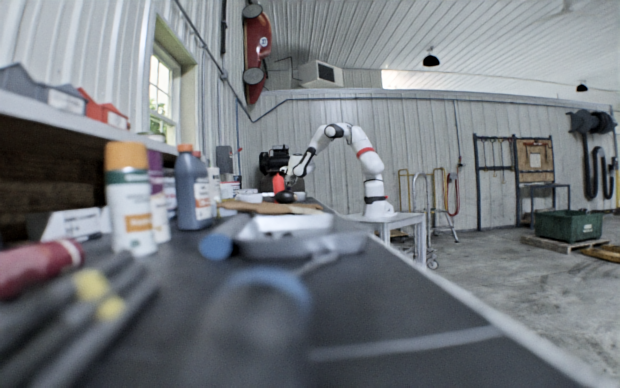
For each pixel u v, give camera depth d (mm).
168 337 182
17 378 85
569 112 5182
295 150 5065
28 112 332
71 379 110
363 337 180
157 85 1824
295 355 107
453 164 5228
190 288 287
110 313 179
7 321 80
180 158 701
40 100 393
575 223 3180
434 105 5154
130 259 258
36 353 104
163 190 563
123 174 421
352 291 267
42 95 396
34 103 342
